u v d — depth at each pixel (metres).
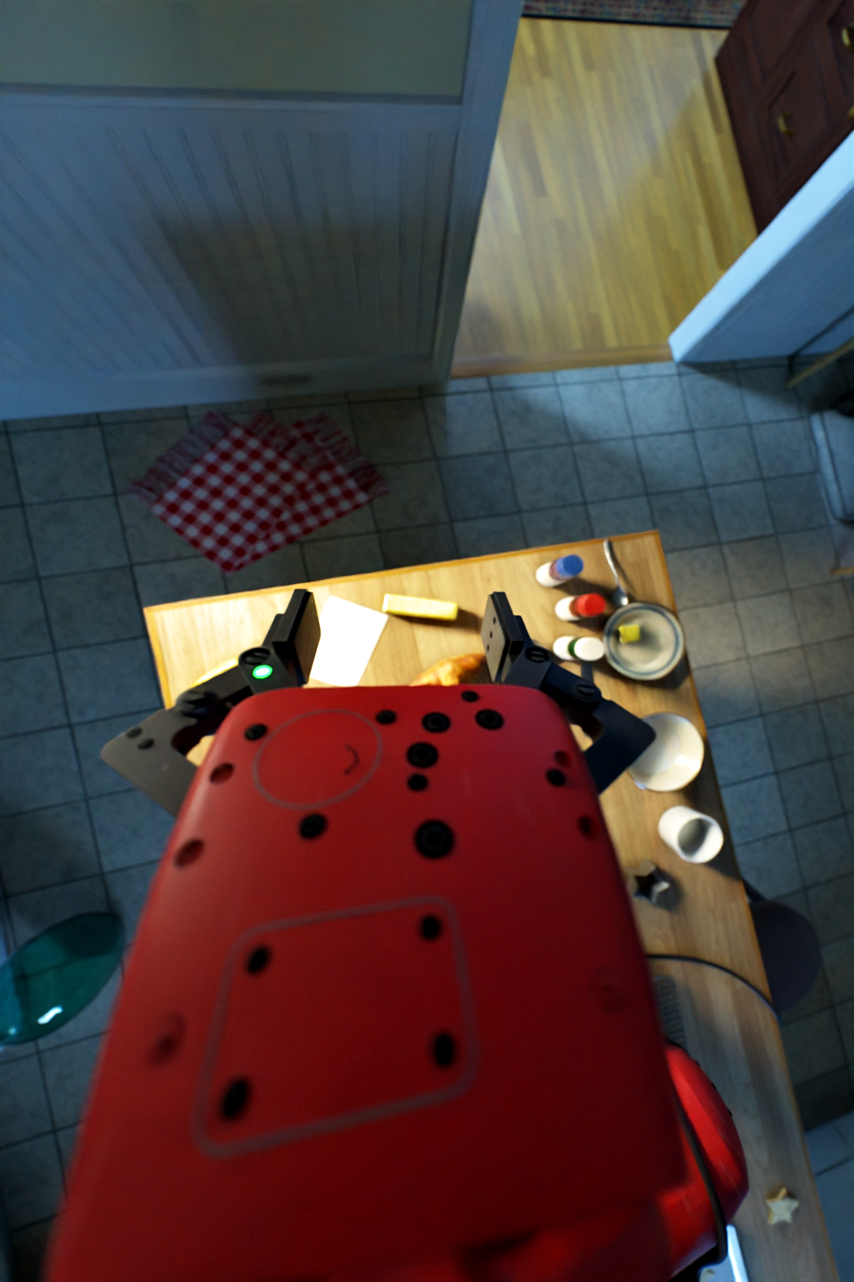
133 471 1.440
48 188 0.795
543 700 0.114
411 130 0.803
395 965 0.060
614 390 1.734
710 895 0.697
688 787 0.701
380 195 0.913
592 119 1.783
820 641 1.823
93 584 1.403
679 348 1.742
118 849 1.374
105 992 1.348
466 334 1.648
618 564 0.703
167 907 0.067
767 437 1.835
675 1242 0.253
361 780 0.086
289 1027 0.054
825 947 1.749
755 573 1.791
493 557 0.670
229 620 0.606
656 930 0.680
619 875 0.078
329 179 0.864
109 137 0.738
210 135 0.760
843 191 1.112
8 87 0.656
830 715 1.810
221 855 0.073
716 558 1.766
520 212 1.710
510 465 1.648
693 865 0.695
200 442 1.473
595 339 1.732
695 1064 0.321
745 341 1.708
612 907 0.072
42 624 1.374
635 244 1.784
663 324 1.784
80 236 0.888
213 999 0.057
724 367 1.821
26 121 0.696
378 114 0.769
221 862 0.072
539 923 0.067
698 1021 0.683
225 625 0.604
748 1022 0.696
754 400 1.835
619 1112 0.052
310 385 1.494
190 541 1.444
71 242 0.896
